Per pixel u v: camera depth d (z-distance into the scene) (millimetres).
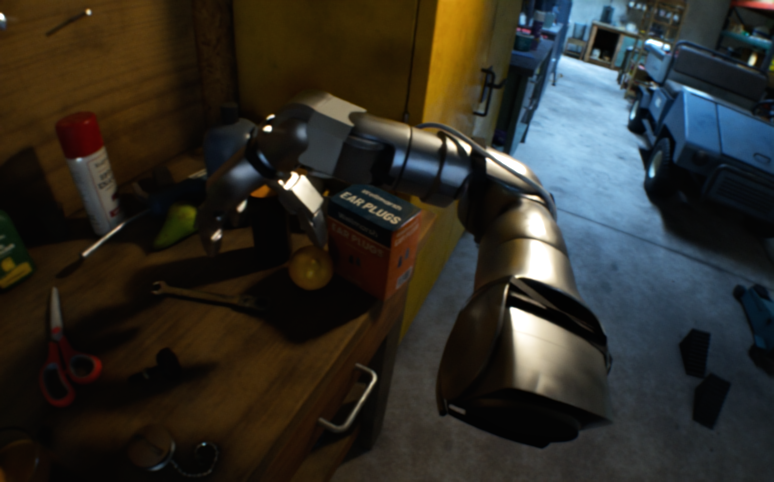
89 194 518
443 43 703
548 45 2444
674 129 2396
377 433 1151
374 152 304
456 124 1020
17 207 503
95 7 506
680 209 2610
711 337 1592
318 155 313
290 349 445
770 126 2091
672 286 1885
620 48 7023
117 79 601
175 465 315
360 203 485
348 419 473
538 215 269
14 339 391
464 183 326
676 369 1442
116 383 376
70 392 344
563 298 253
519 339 166
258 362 426
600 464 1123
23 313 425
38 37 443
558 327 181
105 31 541
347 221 482
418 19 641
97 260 524
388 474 1095
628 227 2322
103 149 514
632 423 1244
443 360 211
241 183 341
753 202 2048
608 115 4326
